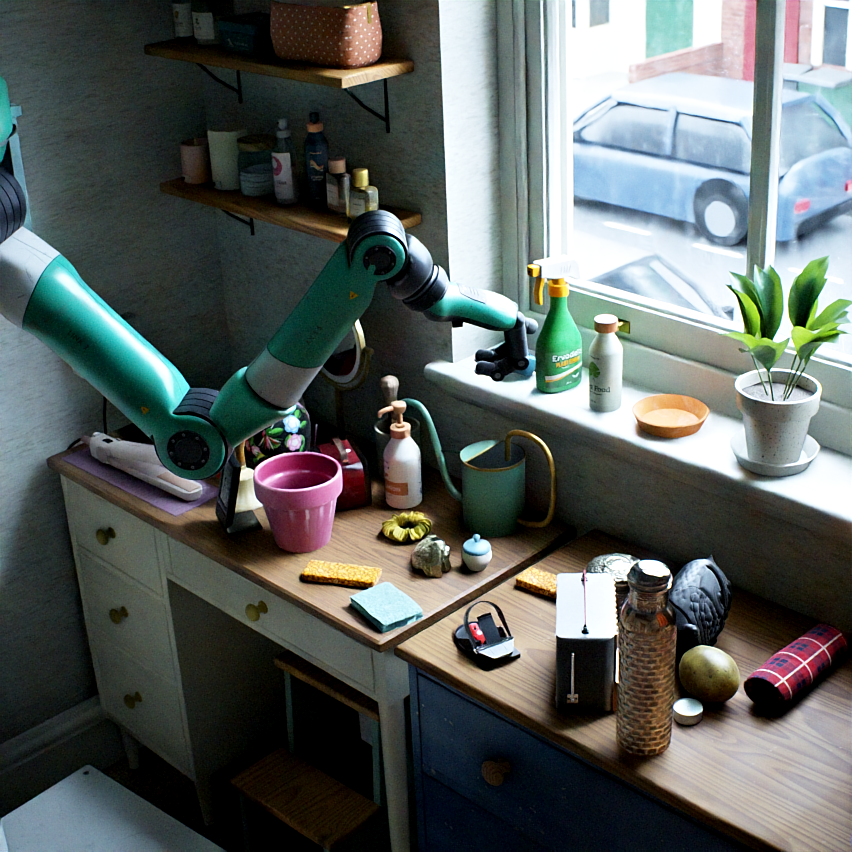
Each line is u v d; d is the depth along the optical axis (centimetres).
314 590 223.2
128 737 296.4
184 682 264.6
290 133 247.1
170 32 266.3
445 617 213.3
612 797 185.3
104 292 272.5
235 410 187.3
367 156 248.0
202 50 248.8
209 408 190.4
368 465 243.5
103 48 257.1
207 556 237.2
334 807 253.2
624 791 183.2
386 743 222.2
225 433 189.2
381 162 245.9
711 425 223.5
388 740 221.7
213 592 243.6
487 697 195.3
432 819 217.8
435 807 216.1
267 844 269.9
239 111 269.6
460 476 258.8
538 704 192.6
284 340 183.4
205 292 289.9
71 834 239.9
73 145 258.5
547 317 233.6
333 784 259.0
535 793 196.9
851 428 210.6
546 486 243.4
